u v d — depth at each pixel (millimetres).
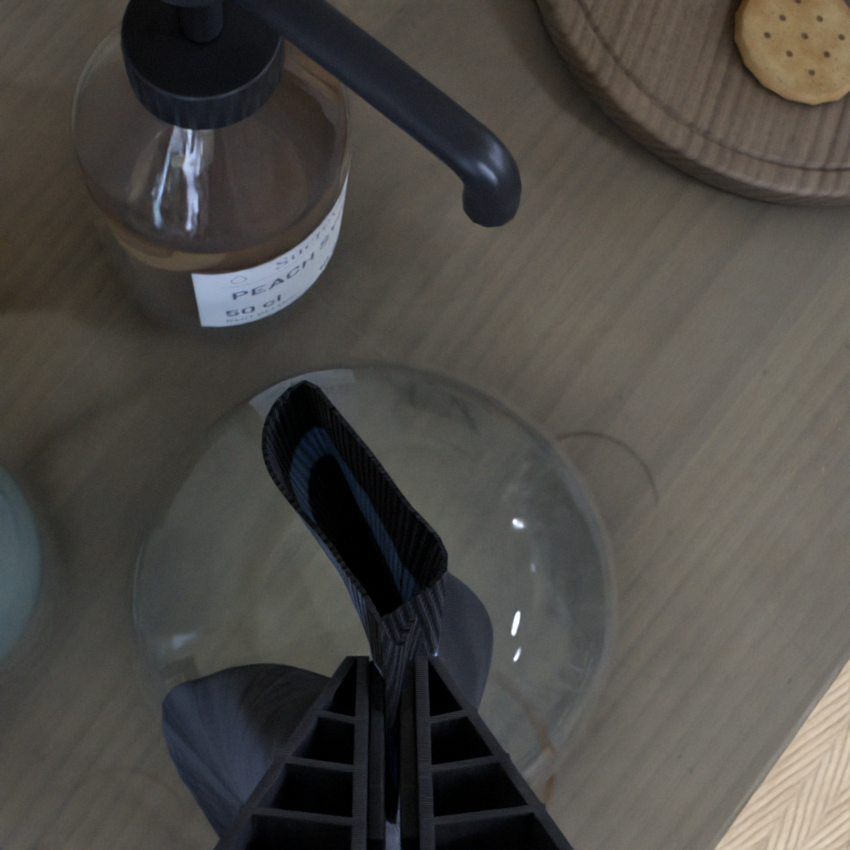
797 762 1427
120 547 468
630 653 504
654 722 506
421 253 491
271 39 319
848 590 522
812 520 520
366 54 275
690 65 495
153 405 471
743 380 515
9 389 461
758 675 514
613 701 503
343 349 485
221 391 476
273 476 196
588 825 500
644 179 509
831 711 1436
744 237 517
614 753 502
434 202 492
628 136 508
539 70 501
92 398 467
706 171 501
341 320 485
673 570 508
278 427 208
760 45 494
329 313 484
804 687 518
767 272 518
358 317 486
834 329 523
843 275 525
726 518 513
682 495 509
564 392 501
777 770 1423
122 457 469
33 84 463
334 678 169
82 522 466
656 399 508
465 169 285
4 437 460
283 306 454
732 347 515
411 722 164
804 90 497
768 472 516
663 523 508
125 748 467
